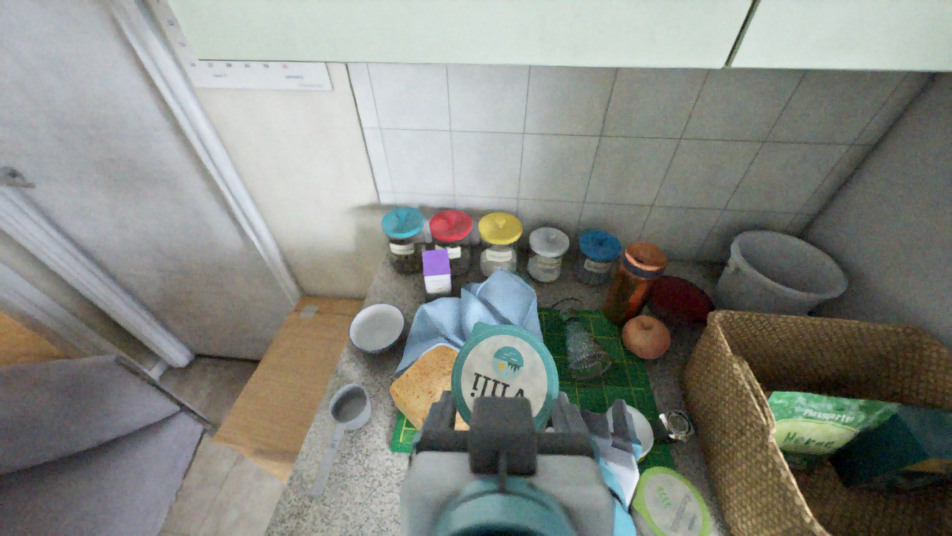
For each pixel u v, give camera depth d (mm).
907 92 539
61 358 1680
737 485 435
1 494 853
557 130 647
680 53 270
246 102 691
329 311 1065
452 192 771
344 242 933
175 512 1221
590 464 158
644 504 429
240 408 850
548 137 658
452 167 728
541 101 615
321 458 527
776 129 600
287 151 758
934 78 522
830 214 675
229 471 1312
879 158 592
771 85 555
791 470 500
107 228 1103
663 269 574
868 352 516
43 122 852
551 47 278
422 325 675
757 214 717
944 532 433
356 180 789
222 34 301
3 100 823
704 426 516
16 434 825
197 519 1205
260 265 1139
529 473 150
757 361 559
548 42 276
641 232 784
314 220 891
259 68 636
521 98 615
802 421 427
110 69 738
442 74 604
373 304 687
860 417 414
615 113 613
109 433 934
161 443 985
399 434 547
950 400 441
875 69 263
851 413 408
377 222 869
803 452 462
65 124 848
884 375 515
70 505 835
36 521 806
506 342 277
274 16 287
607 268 729
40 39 711
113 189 981
